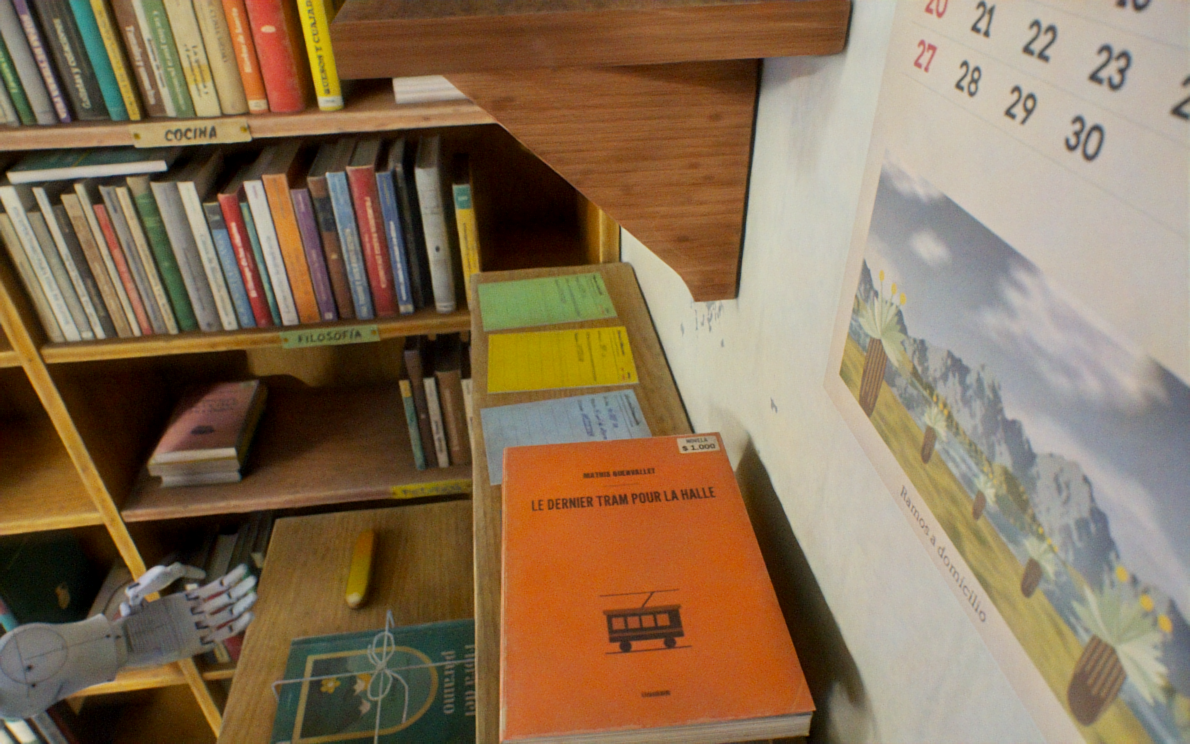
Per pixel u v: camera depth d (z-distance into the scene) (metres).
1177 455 0.195
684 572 0.456
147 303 1.092
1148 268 0.199
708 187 0.512
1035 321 0.244
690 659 0.409
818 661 0.468
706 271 0.547
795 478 0.480
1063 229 0.228
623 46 0.347
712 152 0.498
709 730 0.385
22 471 1.357
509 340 0.871
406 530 1.250
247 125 0.951
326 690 0.928
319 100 0.965
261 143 1.264
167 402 1.475
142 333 1.117
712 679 0.399
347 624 1.106
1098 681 0.230
